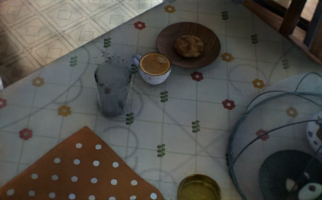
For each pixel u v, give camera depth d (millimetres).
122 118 1078
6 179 977
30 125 1052
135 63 1140
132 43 1202
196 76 1158
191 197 982
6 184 963
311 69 1195
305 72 1188
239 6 1300
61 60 1158
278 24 1914
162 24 1244
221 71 1171
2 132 1037
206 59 1178
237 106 1117
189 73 1161
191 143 1055
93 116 1076
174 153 1038
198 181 1003
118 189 975
